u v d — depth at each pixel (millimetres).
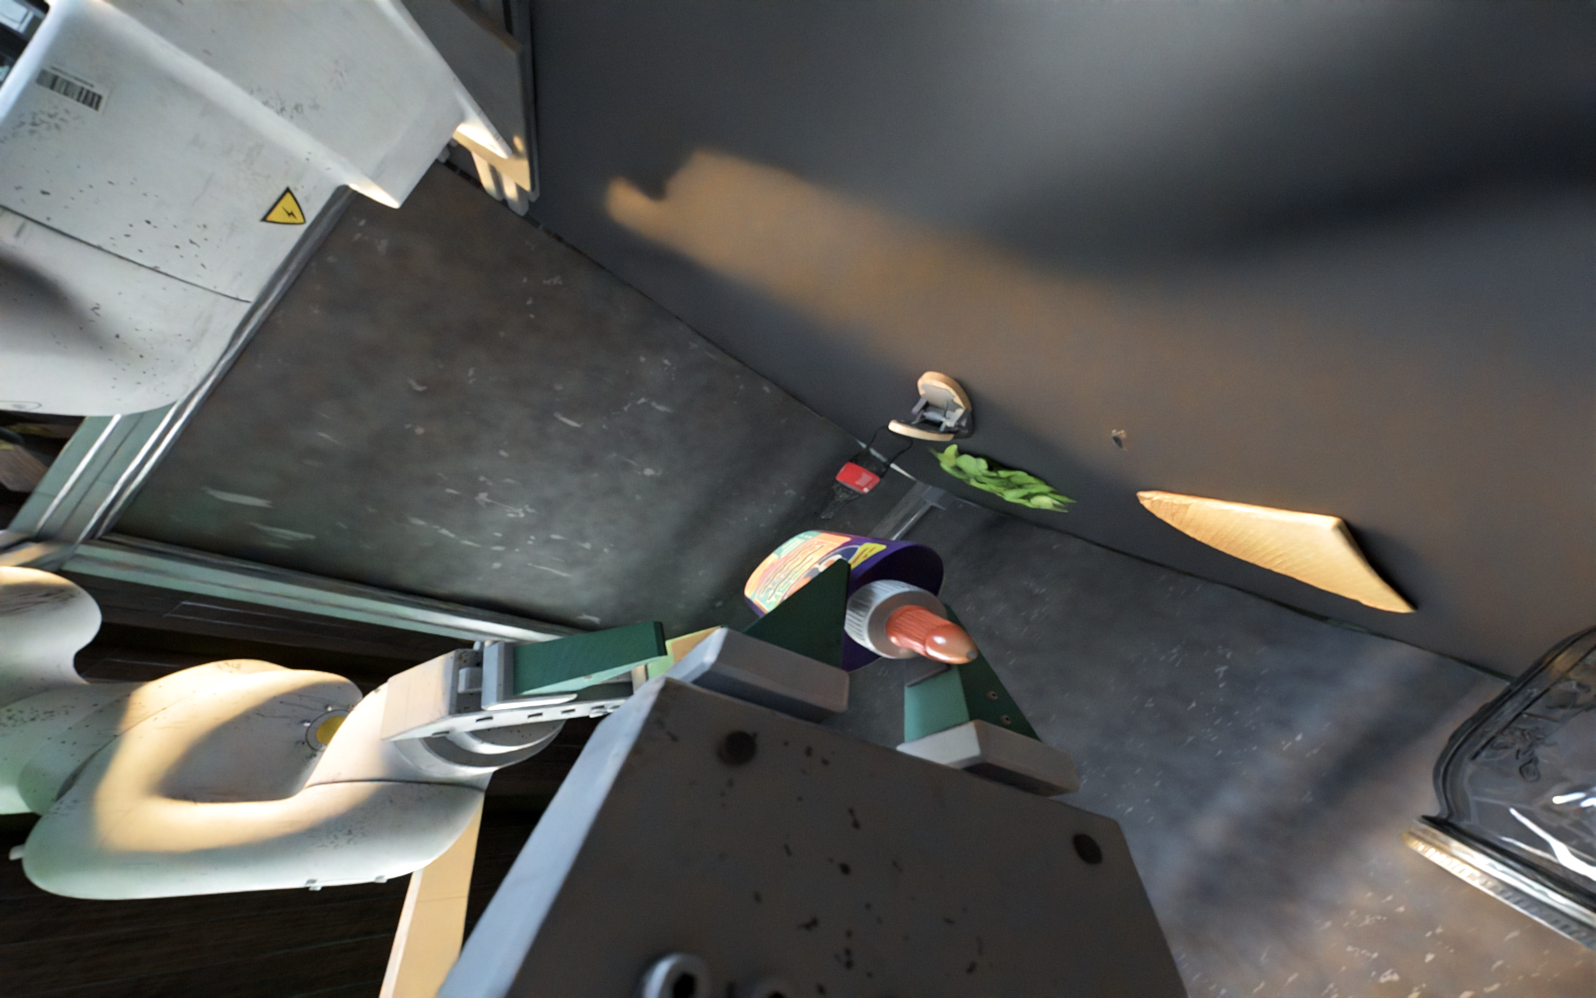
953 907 72
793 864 65
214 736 229
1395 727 407
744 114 197
